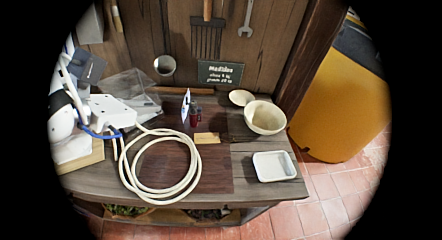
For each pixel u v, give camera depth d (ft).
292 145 5.274
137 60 2.027
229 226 3.386
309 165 4.758
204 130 1.822
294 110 2.631
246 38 1.886
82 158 1.342
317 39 1.719
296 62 1.962
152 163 1.462
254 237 3.254
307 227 3.450
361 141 3.896
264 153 1.609
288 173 1.522
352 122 3.618
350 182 4.401
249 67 2.190
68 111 0.570
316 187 4.238
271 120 1.966
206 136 1.755
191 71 2.202
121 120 0.942
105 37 1.749
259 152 1.609
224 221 3.210
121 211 2.567
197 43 1.911
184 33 1.810
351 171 4.698
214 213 2.759
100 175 1.304
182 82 2.332
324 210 3.764
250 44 1.945
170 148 1.603
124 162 1.406
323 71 3.876
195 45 1.929
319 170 4.654
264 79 2.349
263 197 1.348
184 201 1.264
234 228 3.364
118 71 2.126
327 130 4.200
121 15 1.586
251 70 2.227
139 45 1.877
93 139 1.509
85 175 1.275
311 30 1.646
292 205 3.843
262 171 1.514
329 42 1.746
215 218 2.582
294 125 5.264
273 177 1.478
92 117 0.806
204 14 1.571
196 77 2.278
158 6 1.565
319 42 1.748
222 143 1.717
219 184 1.393
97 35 1.550
